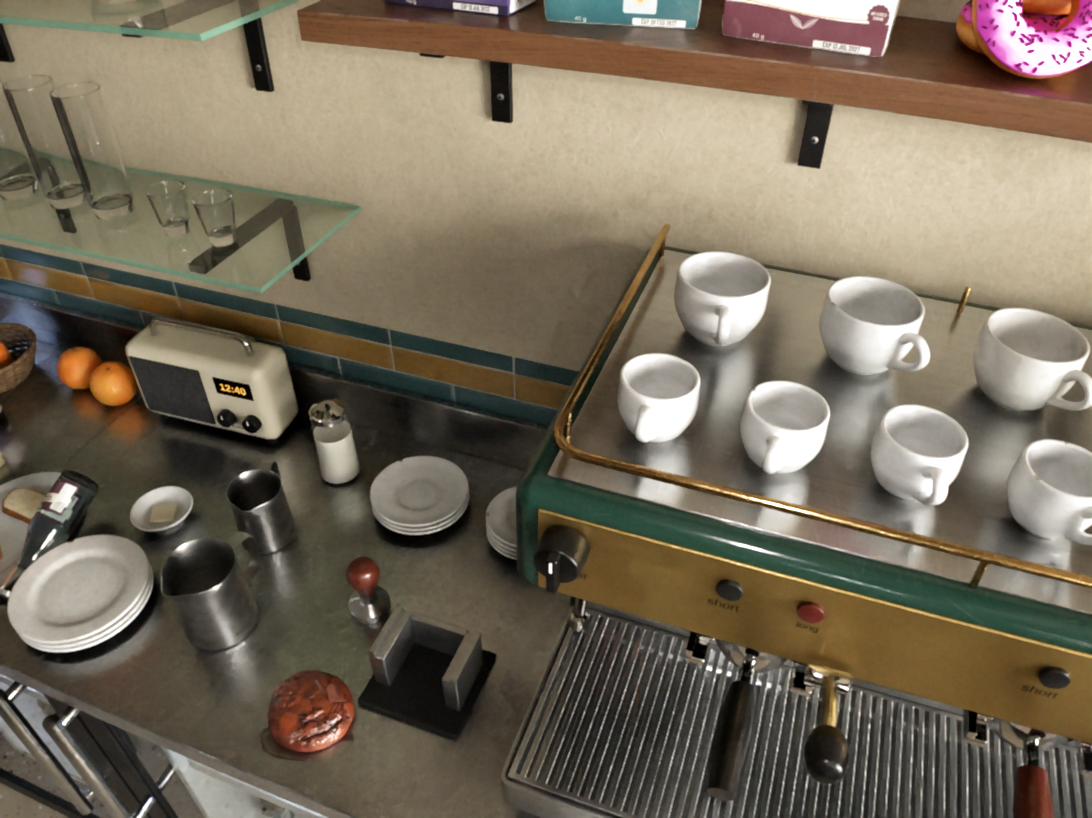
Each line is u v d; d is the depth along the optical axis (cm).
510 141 96.6
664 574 62.8
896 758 81.0
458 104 96.0
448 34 70.1
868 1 61.2
